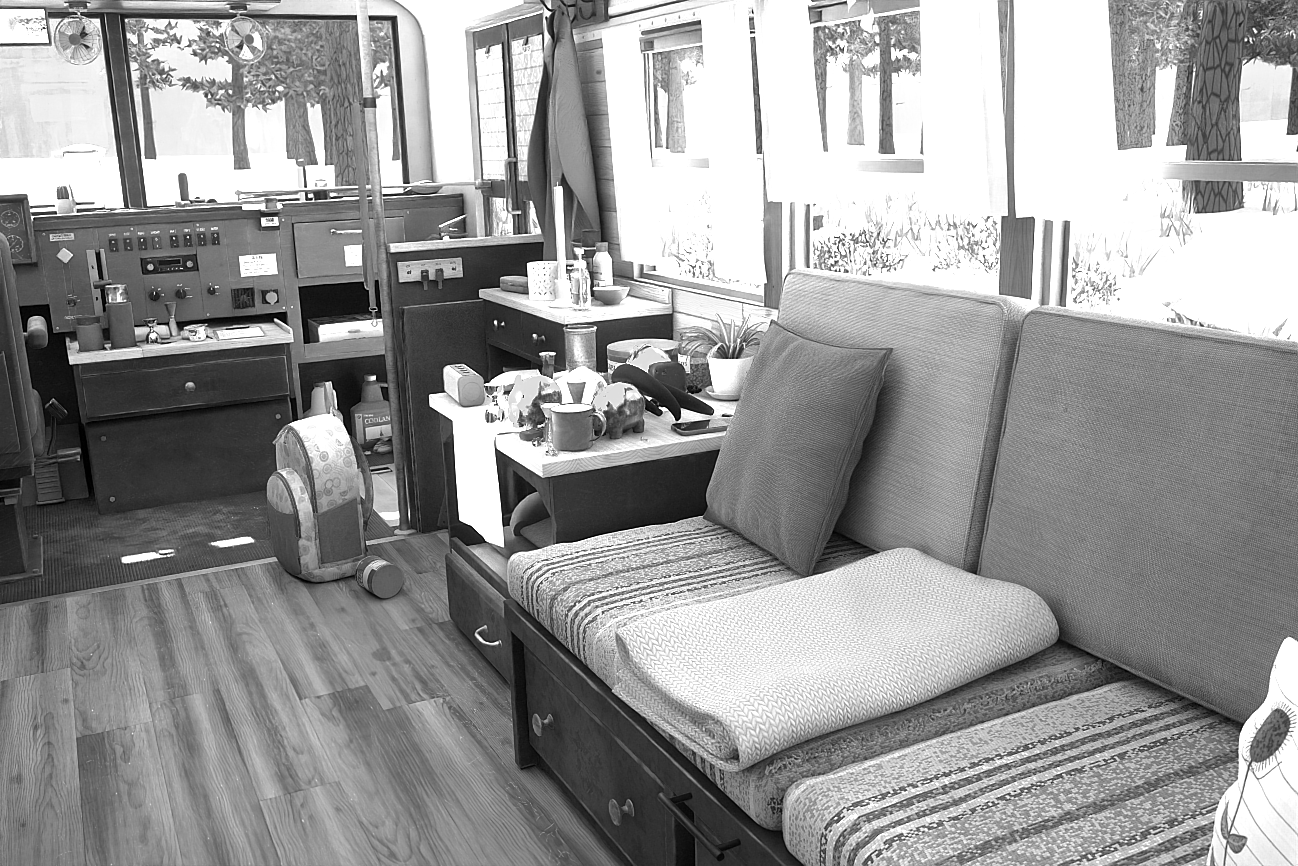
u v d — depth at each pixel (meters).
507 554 2.871
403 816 2.196
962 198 2.101
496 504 2.549
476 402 2.778
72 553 3.695
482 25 4.279
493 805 2.224
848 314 2.180
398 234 4.599
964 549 1.910
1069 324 1.733
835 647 1.638
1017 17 1.900
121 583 3.425
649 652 1.626
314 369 4.839
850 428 2.002
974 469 1.897
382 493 4.233
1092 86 1.796
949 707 1.581
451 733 2.501
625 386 2.445
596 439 2.359
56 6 4.222
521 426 2.555
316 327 4.609
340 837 2.134
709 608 1.701
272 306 4.454
